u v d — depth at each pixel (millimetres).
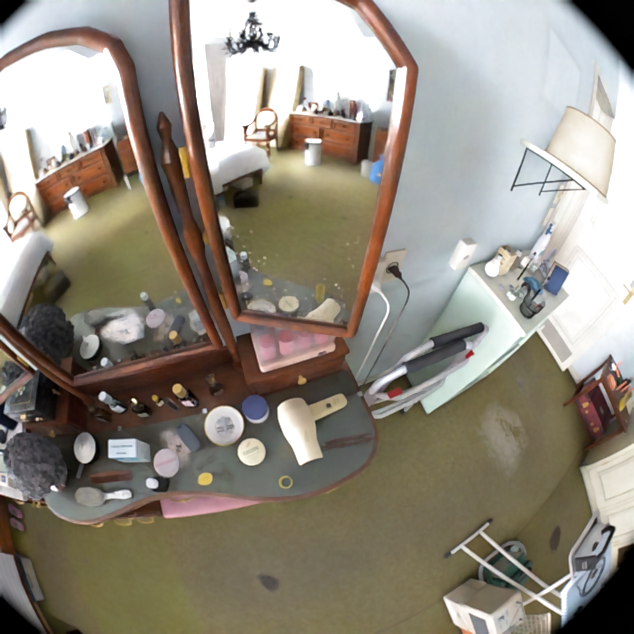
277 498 510
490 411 1300
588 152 258
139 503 458
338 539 919
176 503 687
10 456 265
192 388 693
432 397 1268
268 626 551
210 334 568
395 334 1093
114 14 91
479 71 277
